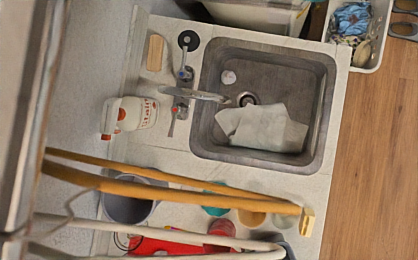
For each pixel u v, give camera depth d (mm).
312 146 1085
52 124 680
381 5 1809
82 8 716
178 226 1020
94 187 329
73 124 753
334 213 1915
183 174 1024
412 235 1912
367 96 1929
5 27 144
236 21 1109
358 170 1920
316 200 1022
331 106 1027
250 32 1033
